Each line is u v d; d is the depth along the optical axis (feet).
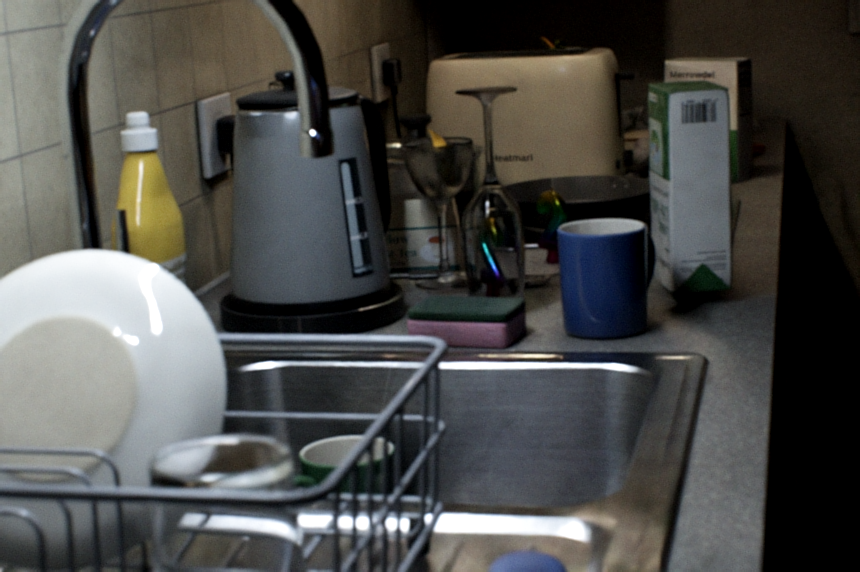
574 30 9.535
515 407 4.397
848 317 9.543
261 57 6.194
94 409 2.899
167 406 2.888
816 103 9.308
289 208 4.789
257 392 4.540
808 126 9.348
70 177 3.928
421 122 6.403
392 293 5.129
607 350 4.495
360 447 2.473
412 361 4.469
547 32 9.574
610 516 3.209
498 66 7.034
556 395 4.365
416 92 8.704
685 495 3.324
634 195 6.493
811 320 9.598
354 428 4.516
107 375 2.916
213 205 5.678
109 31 4.828
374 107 5.232
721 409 3.893
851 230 9.425
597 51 7.165
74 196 3.936
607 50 7.203
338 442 4.429
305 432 4.552
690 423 3.759
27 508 2.881
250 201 4.837
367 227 4.898
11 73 4.226
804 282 9.557
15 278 3.077
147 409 2.886
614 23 9.471
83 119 3.905
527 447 4.406
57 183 4.484
